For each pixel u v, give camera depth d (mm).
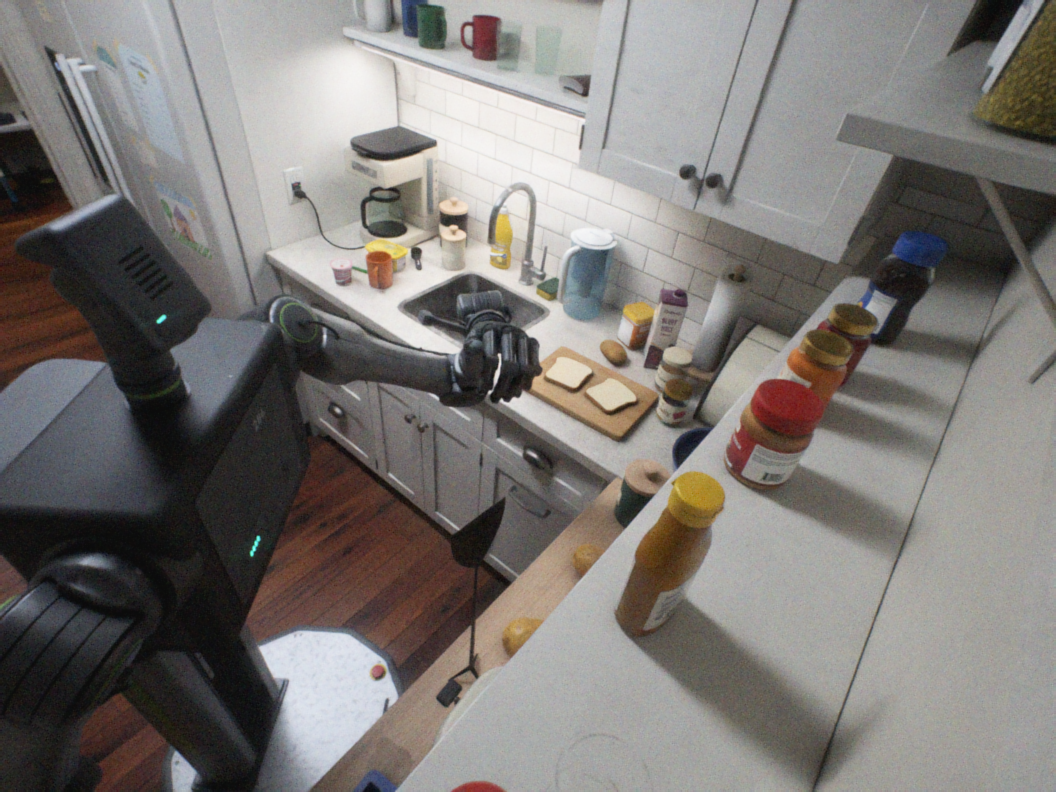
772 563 589
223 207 1747
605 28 1147
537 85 1451
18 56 2055
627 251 1734
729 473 679
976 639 335
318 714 1481
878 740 381
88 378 749
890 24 884
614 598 542
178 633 701
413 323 1695
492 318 882
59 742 571
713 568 578
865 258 1168
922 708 348
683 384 1425
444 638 1925
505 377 752
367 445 2218
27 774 622
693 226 1561
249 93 1645
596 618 525
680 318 1515
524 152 1800
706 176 1160
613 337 1739
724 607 546
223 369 728
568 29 1527
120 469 596
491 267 1989
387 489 2370
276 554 2098
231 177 1723
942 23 844
